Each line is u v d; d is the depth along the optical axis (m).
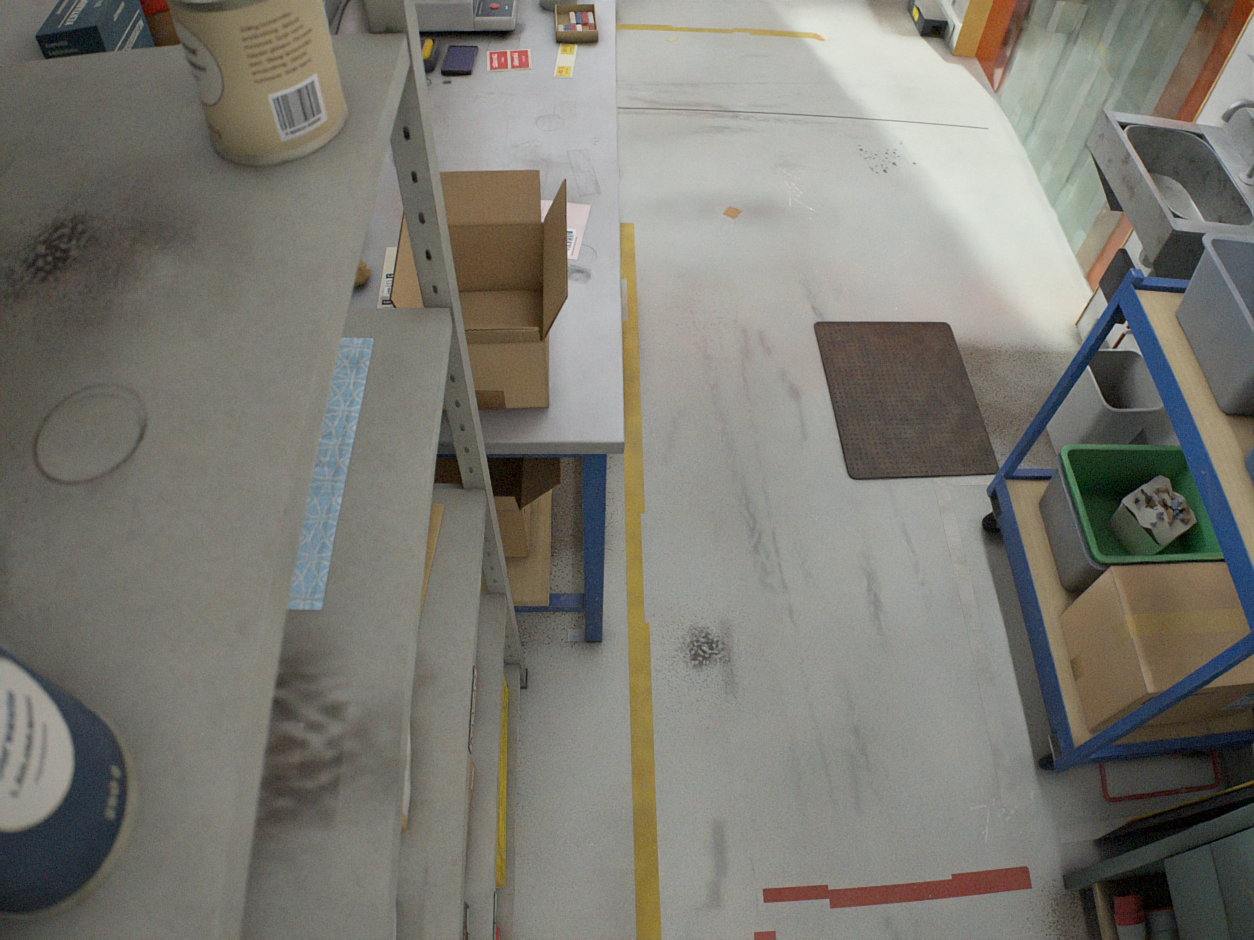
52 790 0.280
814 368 2.524
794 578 2.152
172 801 0.344
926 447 2.388
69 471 0.429
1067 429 2.331
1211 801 1.514
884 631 2.085
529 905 1.707
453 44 1.887
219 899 0.324
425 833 0.990
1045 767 1.866
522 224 1.344
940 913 1.730
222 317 0.491
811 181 2.996
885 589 2.147
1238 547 1.232
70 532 0.409
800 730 1.942
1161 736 1.736
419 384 0.879
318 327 0.490
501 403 1.318
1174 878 1.359
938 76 3.454
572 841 1.784
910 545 2.220
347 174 0.565
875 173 3.048
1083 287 2.799
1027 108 3.379
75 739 0.303
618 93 3.227
